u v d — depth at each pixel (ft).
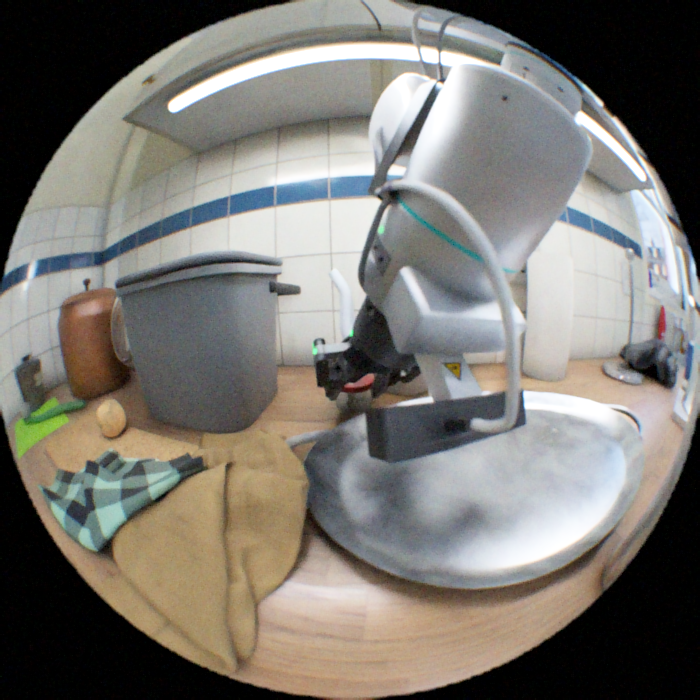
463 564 0.347
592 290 1.382
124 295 0.773
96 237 1.531
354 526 0.500
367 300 0.709
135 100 0.372
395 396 1.239
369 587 0.338
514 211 0.314
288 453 0.617
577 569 0.177
